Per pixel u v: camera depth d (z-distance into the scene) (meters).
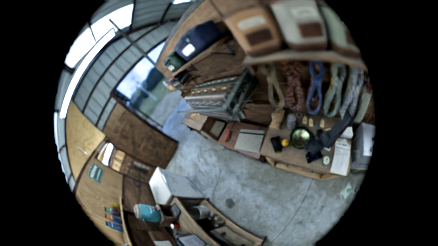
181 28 0.645
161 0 0.979
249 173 1.464
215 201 1.435
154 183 1.425
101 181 0.547
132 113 2.203
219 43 0.488
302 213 0.509
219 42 0.486
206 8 0.402
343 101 0.237
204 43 0.488
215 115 1.109
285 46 0.313
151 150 2.552
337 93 0.250
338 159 0.290
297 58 0.262
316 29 0.107
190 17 0.510
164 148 2.854
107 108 1.650
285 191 0.929
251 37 0.321
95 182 0.408
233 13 0.247
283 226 0.541
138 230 0.347
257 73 0.772
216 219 0.970
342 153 0.275
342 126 0.204
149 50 2.146
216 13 0.427
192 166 2.300
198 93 1.172
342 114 0.266
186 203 1.265
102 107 1.532
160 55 1.186
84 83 0.834
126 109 2.059
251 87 0.970
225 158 1.927
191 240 0.431
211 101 0.870
